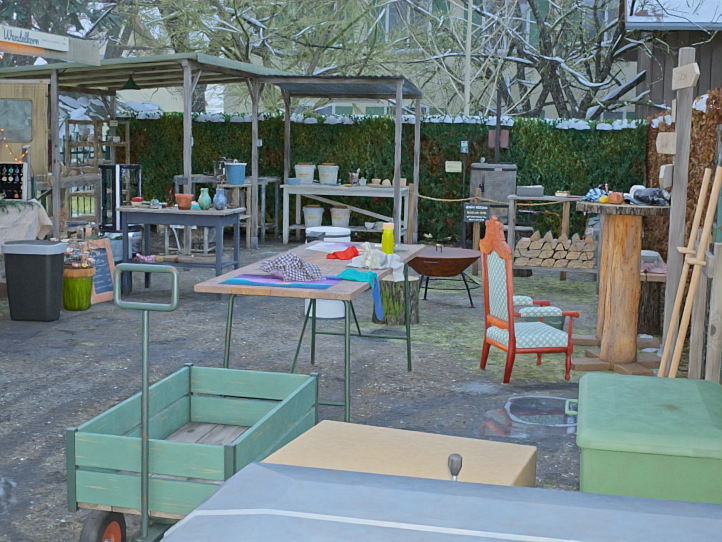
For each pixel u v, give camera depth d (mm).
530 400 5507
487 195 12164
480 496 1536
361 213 13773
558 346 5928
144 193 14453
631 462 3014
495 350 6774
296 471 1655
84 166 12852
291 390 3750
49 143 12260
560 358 6576
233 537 1362
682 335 3968
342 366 6226
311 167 13160
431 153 13282
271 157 13875
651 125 12372
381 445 2992
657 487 3009
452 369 6206
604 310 6937
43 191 12557
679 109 5588
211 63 10294
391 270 5116
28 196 9247
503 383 5877
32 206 8227
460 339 7129
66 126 12676
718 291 3790
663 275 7320
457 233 13578
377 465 2809
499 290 5942
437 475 2736
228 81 13571
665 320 5750
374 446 2981
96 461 2954
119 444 2930
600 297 6961
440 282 9884
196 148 14015
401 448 2967
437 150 13276
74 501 2983
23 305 7415
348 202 13861
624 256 6155
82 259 8100
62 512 3740
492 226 5931
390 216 13674
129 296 8661
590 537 1365
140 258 8696
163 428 3613
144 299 8524
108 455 2943
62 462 4306
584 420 3161
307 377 3729
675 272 5704
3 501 3832
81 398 5344
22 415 4996
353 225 13670
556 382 5925
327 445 2981
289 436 3417
